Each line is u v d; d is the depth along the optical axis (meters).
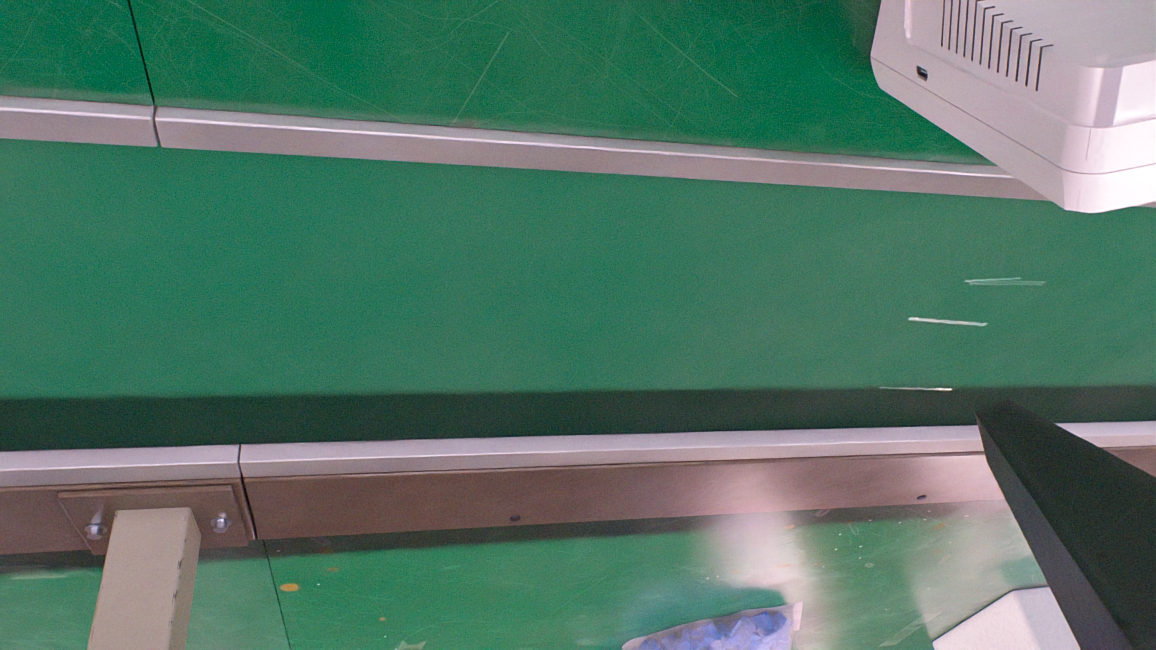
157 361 0.382
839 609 0.894
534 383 0.446
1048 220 0.400
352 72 0.277
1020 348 0.497
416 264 0.357
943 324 0.462
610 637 0.847
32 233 0.311
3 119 0.264
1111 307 0.475
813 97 0.316
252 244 0.333
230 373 0.398
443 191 0.326
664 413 0.494
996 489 0.644
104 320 0.355
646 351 0.438
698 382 0.472
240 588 0.604
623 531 0.629
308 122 0.287
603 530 0.622
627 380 0.458
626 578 0.714
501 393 0.449
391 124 0.295
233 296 0.355
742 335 0.440
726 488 0.565
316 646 0.730
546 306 0.394
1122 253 0.432
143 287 0.343
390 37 0.269
